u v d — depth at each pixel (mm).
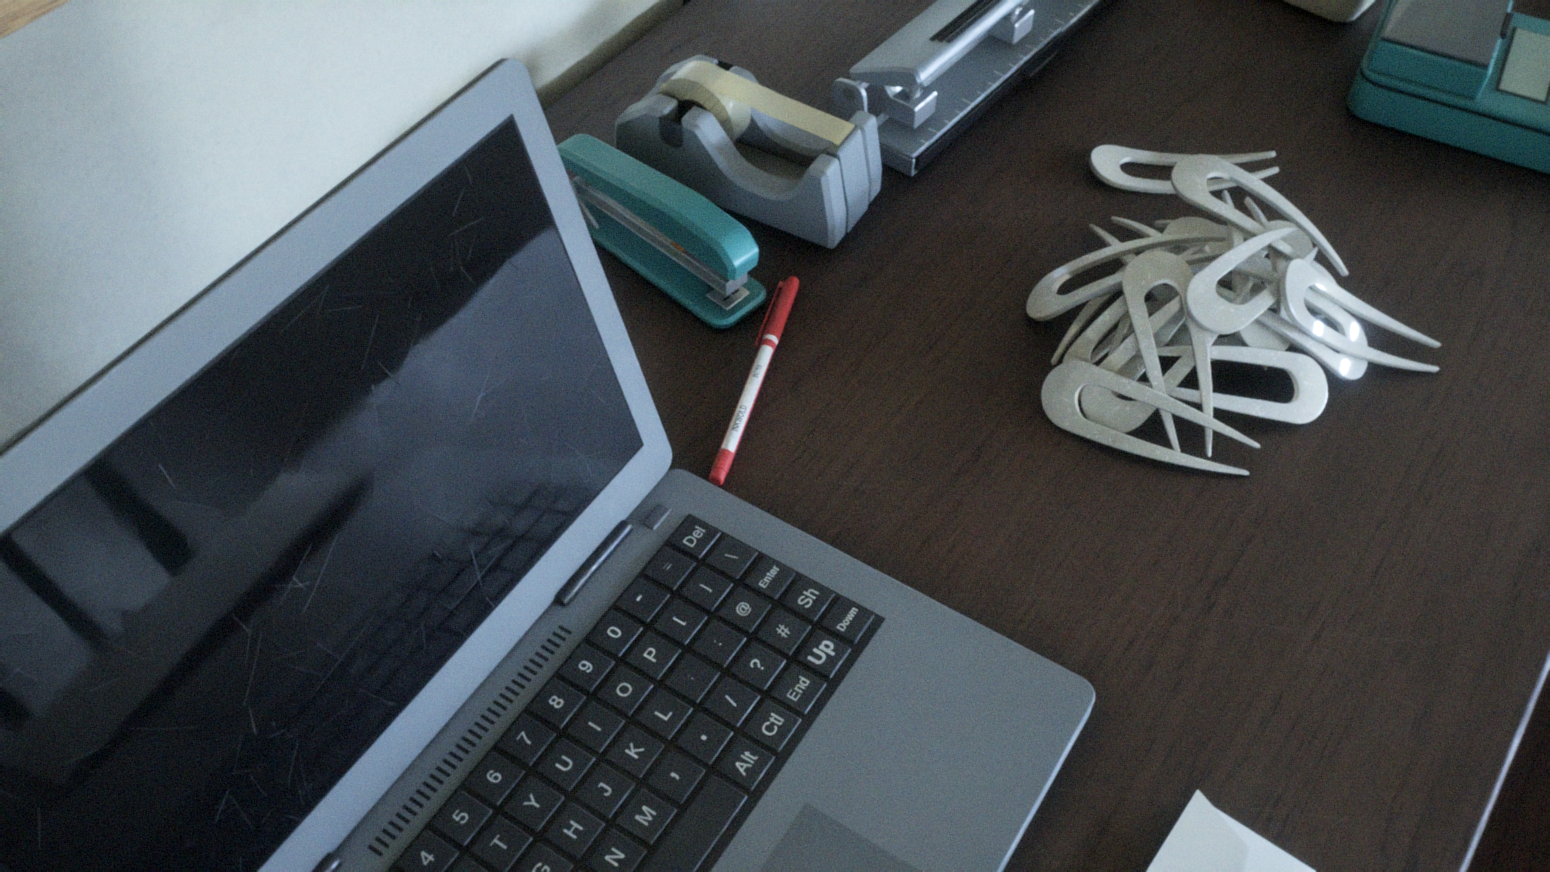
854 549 641
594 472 607
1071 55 888
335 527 495
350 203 468
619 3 904
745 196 772
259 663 481
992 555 639
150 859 463
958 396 702
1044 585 628
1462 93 803
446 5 774
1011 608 620
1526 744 1377
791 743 564
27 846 424
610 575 618
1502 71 819
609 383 601
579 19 877
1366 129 838
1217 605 620
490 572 568
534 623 602
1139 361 687
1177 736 579
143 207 667
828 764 559
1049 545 642
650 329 733
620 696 577
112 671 434
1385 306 741
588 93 865
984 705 575
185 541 445
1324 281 699
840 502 659
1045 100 858
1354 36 901
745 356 720
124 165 647
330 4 705
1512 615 616
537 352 559
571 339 574
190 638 456
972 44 862
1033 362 716
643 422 628
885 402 699
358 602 512
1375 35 844
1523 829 1320
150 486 430
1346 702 589
